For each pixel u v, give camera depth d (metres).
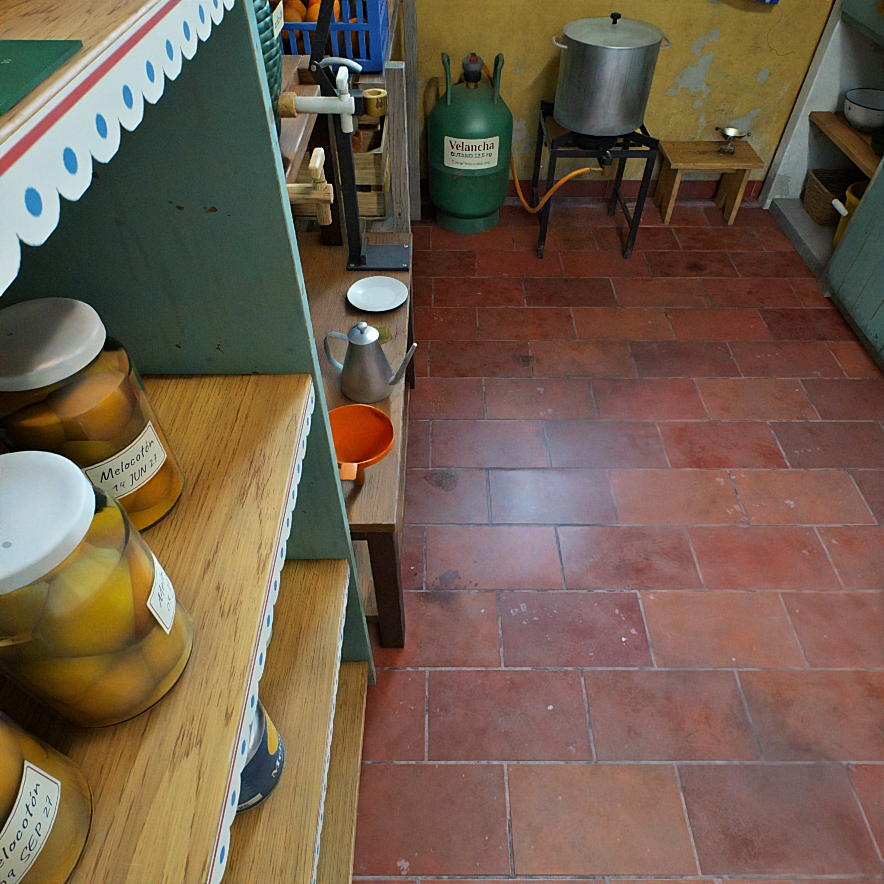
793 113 2.324
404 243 1.491
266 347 0.617
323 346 1.234
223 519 0.520
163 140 0.471
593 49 1.836
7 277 0.190
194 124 0.462
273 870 0.650
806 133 2.326
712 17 2.140
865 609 1.365
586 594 1.386
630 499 1.562
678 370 1.886
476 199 2.279
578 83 1.920
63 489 0.325
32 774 0.316
